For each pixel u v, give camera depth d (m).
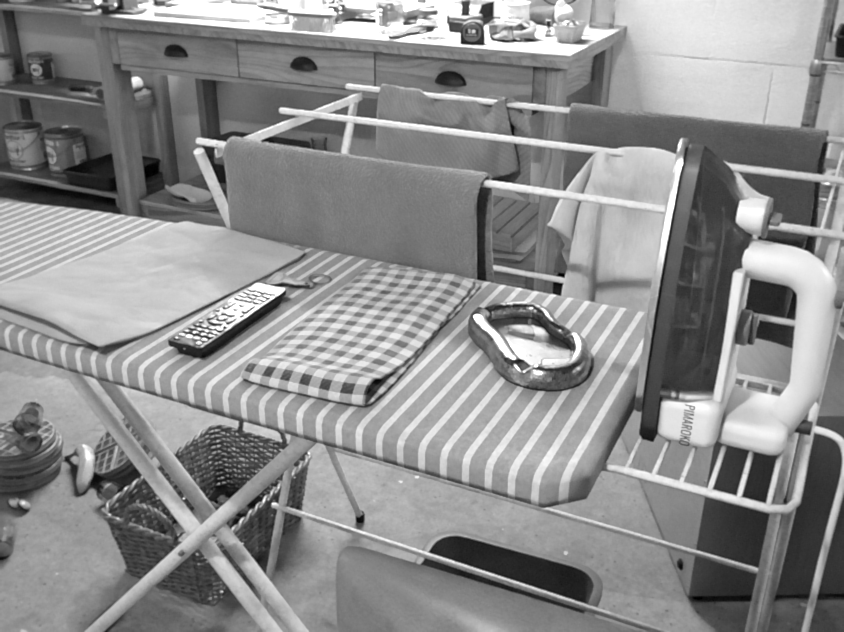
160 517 1.787
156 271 1.181
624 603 1.887
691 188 0.809
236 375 0.949
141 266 1.194
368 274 1.166
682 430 0.863
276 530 1.739
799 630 1.821
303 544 2.048
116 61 3.314
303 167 1.254
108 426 1.289
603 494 2.219
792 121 2.939
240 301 1.070
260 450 2.147
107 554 2.015
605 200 1.099
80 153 4.119
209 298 1.113
